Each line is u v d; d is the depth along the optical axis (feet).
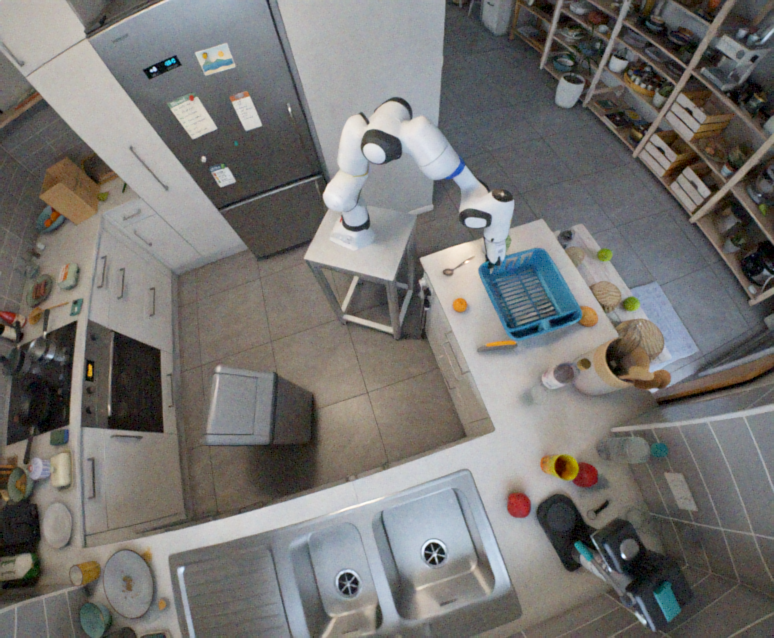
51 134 5.454
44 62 3.226
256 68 4.198
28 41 2.892
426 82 5.126
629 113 8.909
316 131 5.389
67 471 3.686
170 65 3.741
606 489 3.052
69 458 3.796
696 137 6.491
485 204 3.080
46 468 3.687
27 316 5.006
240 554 3.236
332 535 3.634
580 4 7.995
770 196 5.209
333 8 3.736
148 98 4.008
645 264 7.048
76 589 2.978
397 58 4.618
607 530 2.013
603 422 3.321
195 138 4.823
